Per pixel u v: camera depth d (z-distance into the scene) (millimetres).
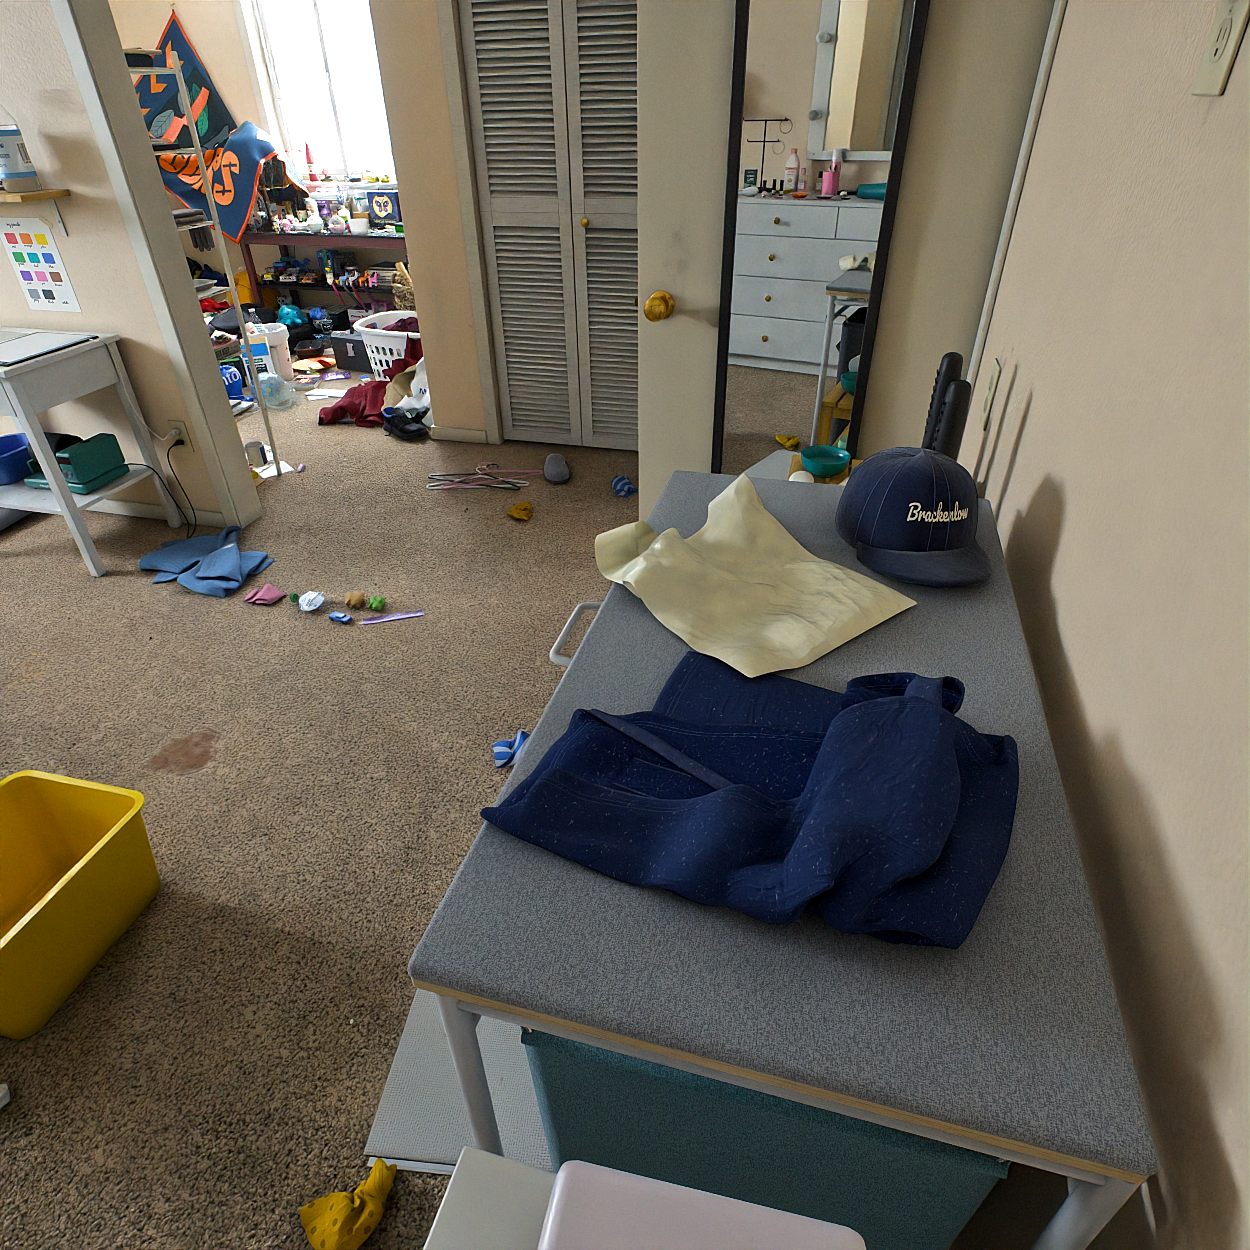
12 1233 1120
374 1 2760
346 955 1472
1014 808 635
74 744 1967
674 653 832
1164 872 559
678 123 1631
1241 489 529
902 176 1536
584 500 3088
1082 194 1023
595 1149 693
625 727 720
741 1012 508
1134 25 906
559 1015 515
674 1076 579
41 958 1332
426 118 2924
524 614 2422
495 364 3428
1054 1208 663
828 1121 552
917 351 1694
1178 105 738
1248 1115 429
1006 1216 771
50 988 1365
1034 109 1359
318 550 2789
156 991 1420
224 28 4759
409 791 1816
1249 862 461
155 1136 1221
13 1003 1295
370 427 3813
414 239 3186
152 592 2572
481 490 3184
